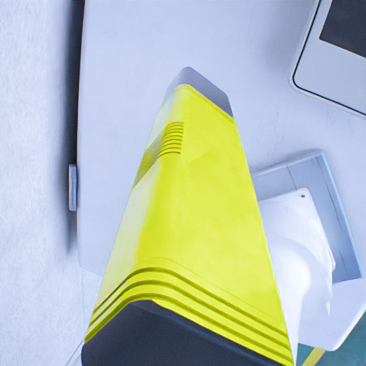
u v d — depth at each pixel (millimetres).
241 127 422
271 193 432
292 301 327
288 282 344
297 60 341
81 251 612
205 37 384
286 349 51
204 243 59
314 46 329
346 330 517
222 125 124
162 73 420
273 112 401
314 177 405
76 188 548
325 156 405
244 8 356
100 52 430
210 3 364
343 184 413
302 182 413
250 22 362
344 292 484
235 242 66
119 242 65
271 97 394
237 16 363
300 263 374
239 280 58
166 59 410
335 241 434
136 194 78
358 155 391
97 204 547
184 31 388
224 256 60
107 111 467
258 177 428
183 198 66
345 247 434
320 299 391
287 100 390
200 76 169
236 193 85
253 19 359
